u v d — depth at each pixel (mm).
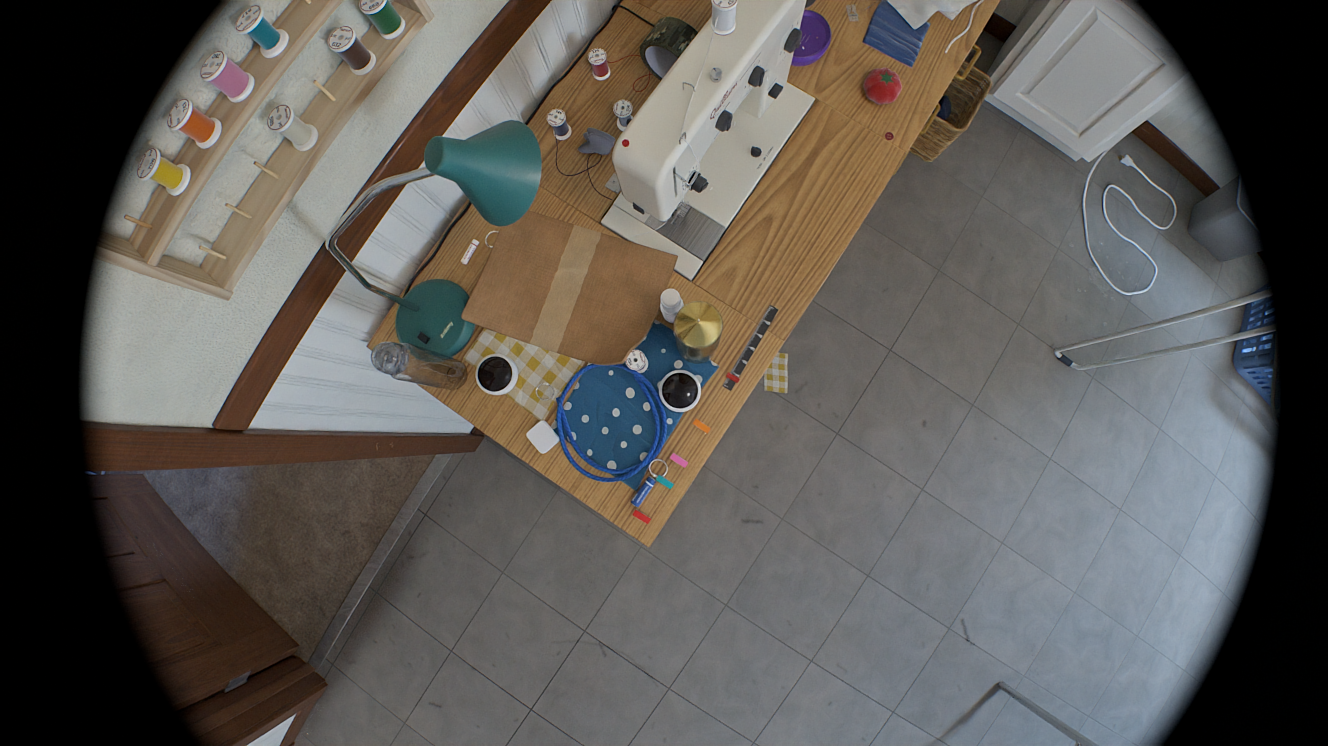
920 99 848
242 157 487
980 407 1544
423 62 626
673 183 652
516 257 841
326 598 1562
